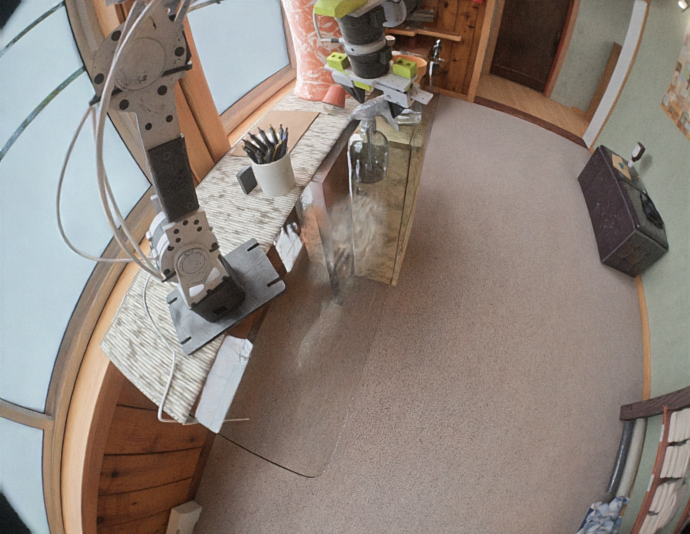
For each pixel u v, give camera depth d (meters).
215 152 0.606
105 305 0.448
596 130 1.815
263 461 0.852
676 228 0.790
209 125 0.547
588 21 1.354
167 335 0.376
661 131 0.833
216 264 0.315
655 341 0.854
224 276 0.340
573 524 0.501
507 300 1.200
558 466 0.734
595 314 1.116
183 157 0.198
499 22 2.087
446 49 1.892
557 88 2.470
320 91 0.717
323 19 0.512
